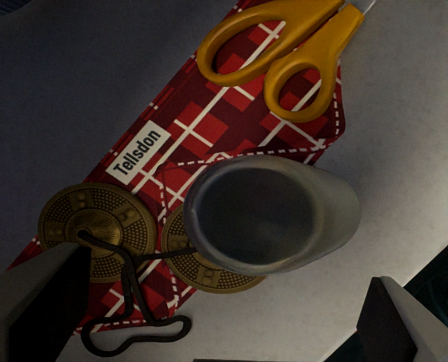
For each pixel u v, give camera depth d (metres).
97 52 0.289
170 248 0.300
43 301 0.073
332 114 0.293
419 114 0.293
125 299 0.305
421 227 0.303
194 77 0.290
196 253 0.299
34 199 0.302
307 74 0.290
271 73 0.277
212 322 0.312
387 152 0.296
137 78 0.291
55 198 0.298
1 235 0.305
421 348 0.087
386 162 0.297
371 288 0.112
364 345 0.110
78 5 0.285
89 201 0.297
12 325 0.067
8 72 0.291
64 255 0.086
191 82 0.291
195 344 0.315
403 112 0.293
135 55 0.289
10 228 0.305
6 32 0.288
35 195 0.302
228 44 0.287
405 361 0.088
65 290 0.081
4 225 0.304
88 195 0.297
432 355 0.082
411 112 0.293
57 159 0.298
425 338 0.087
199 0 0.285
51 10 0.286
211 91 0.291
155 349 0.315
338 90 0.291
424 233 0.303
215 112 0.293
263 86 0.278
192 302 0.311
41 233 0.301
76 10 0.286
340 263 0.306
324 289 0.309
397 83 0.291
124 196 0.297
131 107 0.294
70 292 0.084
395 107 0.293
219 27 0.274
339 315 0.311
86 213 0.297
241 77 0.278
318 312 0.311
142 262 0.302
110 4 0.285
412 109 0.293
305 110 0.279
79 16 0.286
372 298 0.111
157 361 0.316
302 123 0.294
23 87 0.292
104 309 0.311
